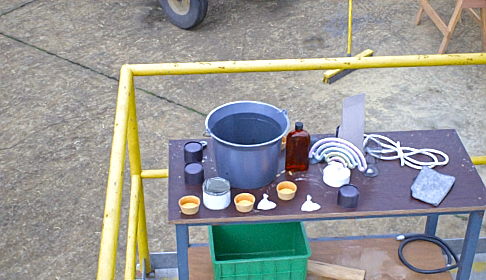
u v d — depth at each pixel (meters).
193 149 3.109
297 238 3.405
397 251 3.485
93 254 4.760
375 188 2.988
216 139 2.865
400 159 3.143
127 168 5.488
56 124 5.955
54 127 5.921
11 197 5.221
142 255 3.665
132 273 2.902
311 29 7.274
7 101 6.233
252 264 3.147
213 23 7.383
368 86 6.412
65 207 5.133
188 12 7.093
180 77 6.542
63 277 4.597
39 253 4.768
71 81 6.492
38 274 4.618
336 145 2.939
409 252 3.479
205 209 2.887
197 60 6.785
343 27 7.307
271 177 3.002
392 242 3.535
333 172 3.012
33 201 5.186
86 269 4.653
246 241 3.438
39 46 7.009
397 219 5.023
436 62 3.182
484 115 6.043
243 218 2.852
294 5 7.711
